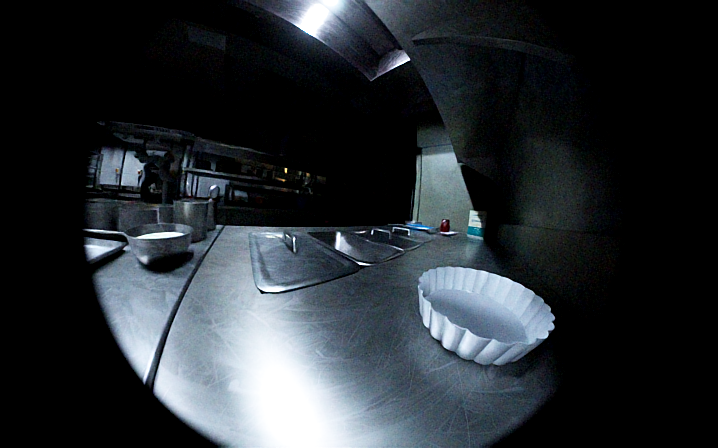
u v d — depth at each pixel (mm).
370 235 561
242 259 179
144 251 54
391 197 2935
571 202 86
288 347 66
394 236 569
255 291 118
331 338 83
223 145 1055
